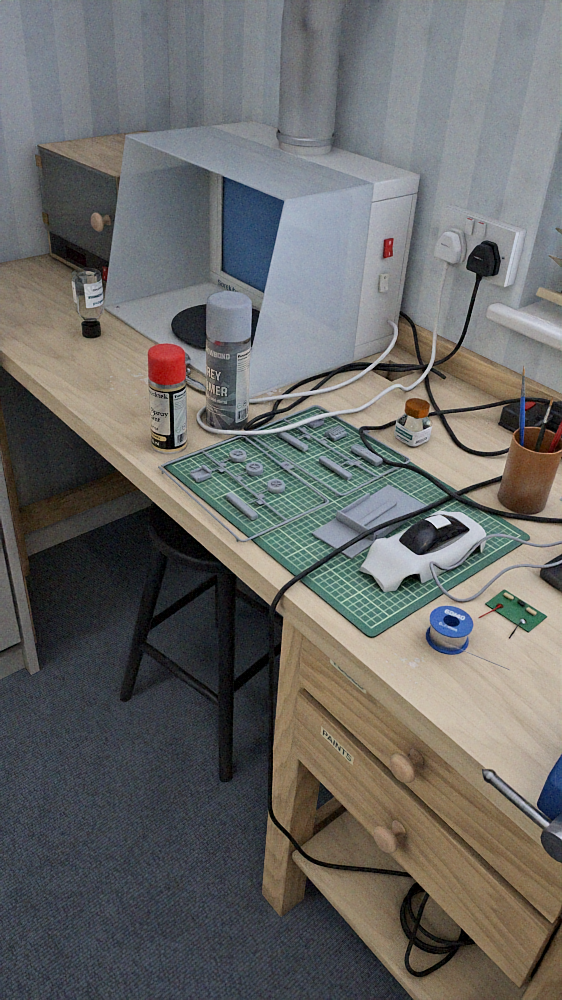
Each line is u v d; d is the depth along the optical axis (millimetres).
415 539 962
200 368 1364
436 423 1272
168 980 1326
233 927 1401
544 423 997
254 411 1270
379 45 1314
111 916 1404
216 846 1520
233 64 1598
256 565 971
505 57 1154
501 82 1172
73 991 1304
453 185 1298
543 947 840
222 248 1622
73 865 1474
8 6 1499
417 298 1440
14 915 1396
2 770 1625
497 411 1316
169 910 1418
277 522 1037
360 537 986
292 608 929
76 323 1494
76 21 1590
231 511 1050
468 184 1275
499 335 1330
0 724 1715
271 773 1127
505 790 681
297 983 1334
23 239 1736
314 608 917
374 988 1335
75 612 1996
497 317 1282
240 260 1590
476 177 1260
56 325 1482
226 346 1130
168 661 1643
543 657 876
